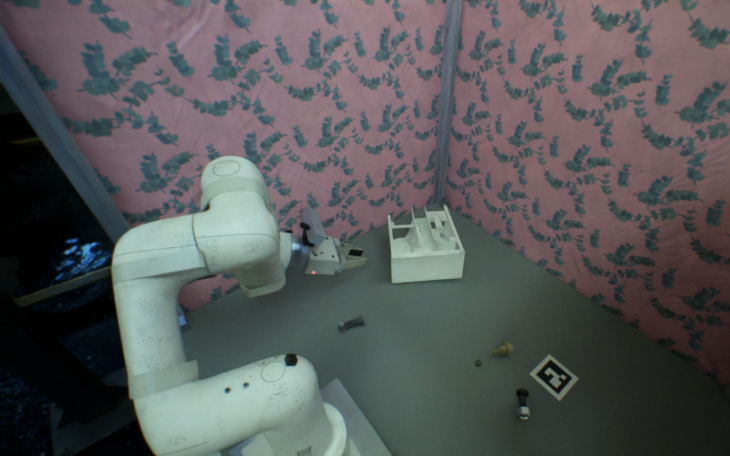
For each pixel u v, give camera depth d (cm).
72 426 128.1
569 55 71.5
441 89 98.6
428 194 119.7
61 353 114.6
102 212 57.7
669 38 58.3
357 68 78.5
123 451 124.1
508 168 95.4
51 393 115.2
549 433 64.3
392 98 89.2
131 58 52.8
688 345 76.8
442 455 60.2
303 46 68.5
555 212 89.4
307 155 81.0
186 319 77.5
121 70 52.7
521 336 81.0
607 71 67.3
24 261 192.3
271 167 76.5
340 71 76.2
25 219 220.3
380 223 110.4
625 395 71.1
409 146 102.0
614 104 68.7
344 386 68.8
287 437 42.1
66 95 50.1
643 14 59.6
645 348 80.6
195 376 38.8
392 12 77.5
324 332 78.3
